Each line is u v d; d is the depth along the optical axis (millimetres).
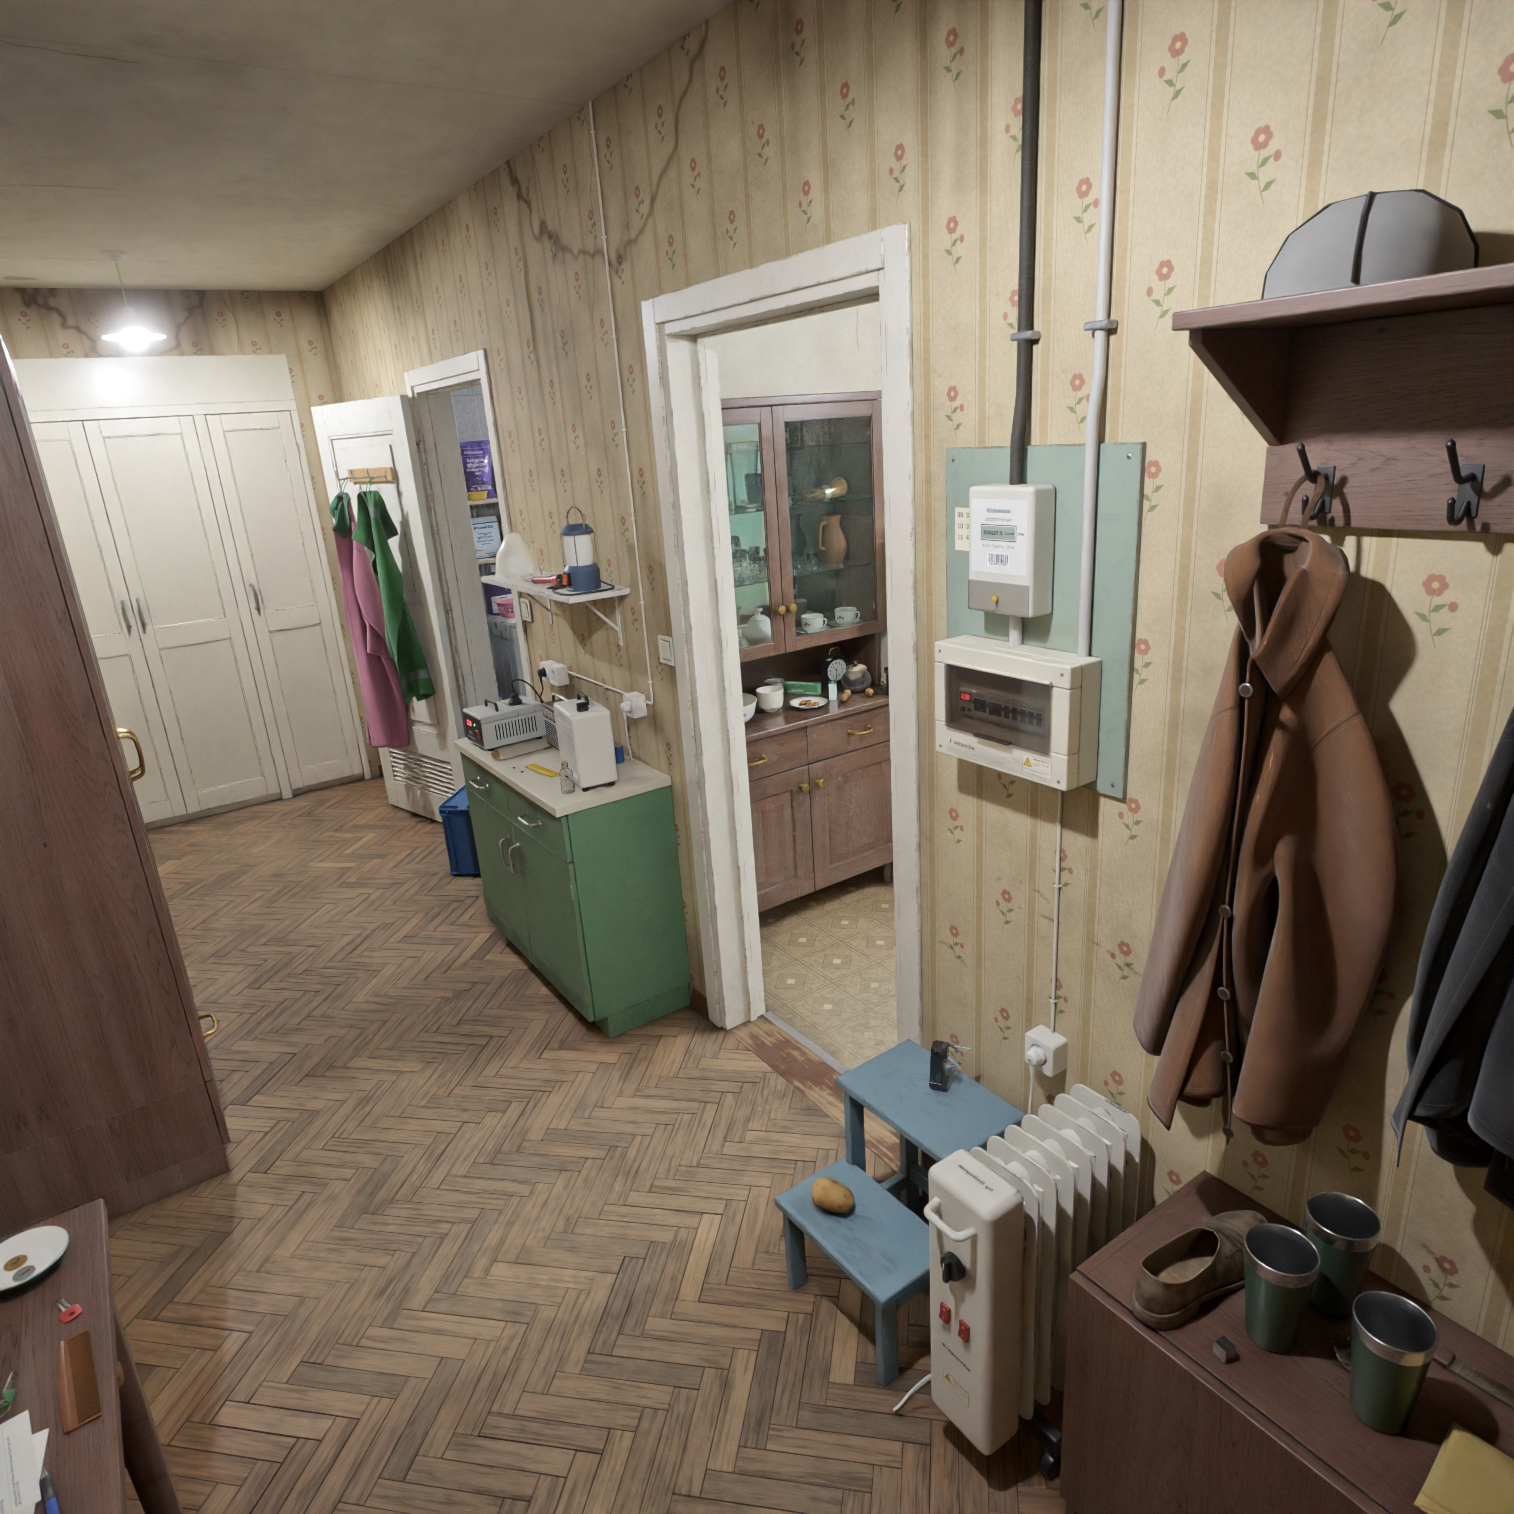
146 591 4893
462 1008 3310
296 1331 2129
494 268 3195
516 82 2310
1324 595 1177
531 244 2935
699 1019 3153
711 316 2265
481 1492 1775
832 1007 3166
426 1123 2757
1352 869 1263
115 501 4732
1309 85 1161
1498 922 1052
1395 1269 1417
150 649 4951
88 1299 1269
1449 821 1221
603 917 2968
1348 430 1195
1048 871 1797
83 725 2213
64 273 4122
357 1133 2737
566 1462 1816
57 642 2152
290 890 4314
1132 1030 1720
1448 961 1146
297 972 3618
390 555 4370
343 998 3422
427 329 3850
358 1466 1838
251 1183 2575
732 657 2777
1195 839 1308
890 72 1671
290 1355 2073
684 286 2325
